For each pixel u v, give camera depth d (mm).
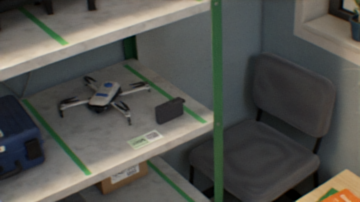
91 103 1681
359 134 2132
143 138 1590
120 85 1781
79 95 1820
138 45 2055
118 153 1536
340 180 2120
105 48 1971
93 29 1310
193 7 1413
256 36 2424
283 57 2367
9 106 1540
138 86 1776
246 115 2622
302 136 2449
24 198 1385
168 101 1645
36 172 1477
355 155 2193
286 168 2160
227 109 2520
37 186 1425
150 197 1956
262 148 2288
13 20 1394
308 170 2164
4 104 1551
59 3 1477
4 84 1763
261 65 2307
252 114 2647
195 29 2191
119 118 1689
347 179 2122
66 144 1584
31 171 1481
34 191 1408
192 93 2338
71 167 1490
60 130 1647
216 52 1528
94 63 1971
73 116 1711
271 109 2331
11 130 1433
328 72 2162
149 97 1787
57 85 1886
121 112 1718
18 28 1346
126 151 1543
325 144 2332
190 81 2300
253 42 2429
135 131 1625
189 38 2193
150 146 1558
